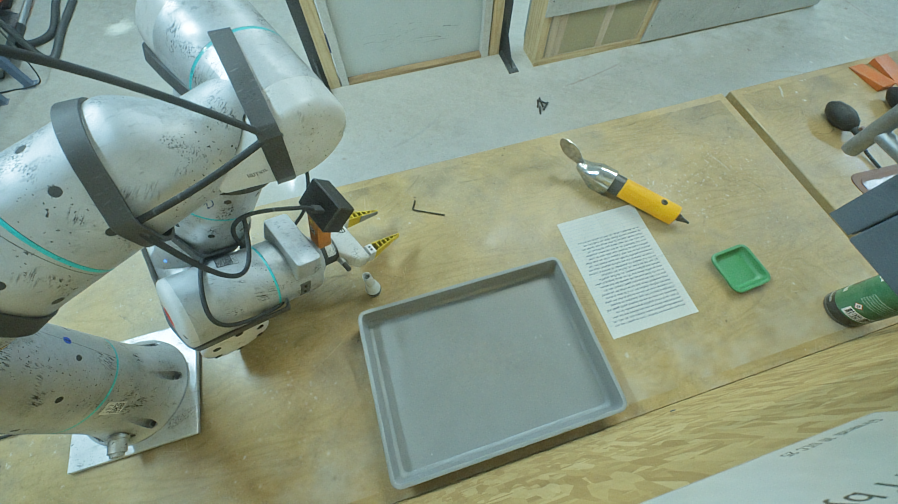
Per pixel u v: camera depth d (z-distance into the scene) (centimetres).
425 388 60.7
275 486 55.1
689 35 235.3
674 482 22.6
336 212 50.7
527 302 67.1
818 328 65.1
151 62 34.4
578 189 78.1
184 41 30.6
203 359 63.2
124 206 26.6
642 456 31.9
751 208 75.9
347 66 211.4
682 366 62.4
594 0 195.0
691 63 224.0
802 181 80.4
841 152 82.2
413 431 58.0
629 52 228.5
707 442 29.3
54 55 223.6
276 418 59.1
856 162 81.0
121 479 55.6
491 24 211.2
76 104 26.4
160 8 30.9
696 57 226.3
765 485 17.4
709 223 74.4
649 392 60.6
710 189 78.0
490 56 227.3
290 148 32.7
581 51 223.7
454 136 199.5
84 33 238.1
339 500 54.3
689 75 219.4
